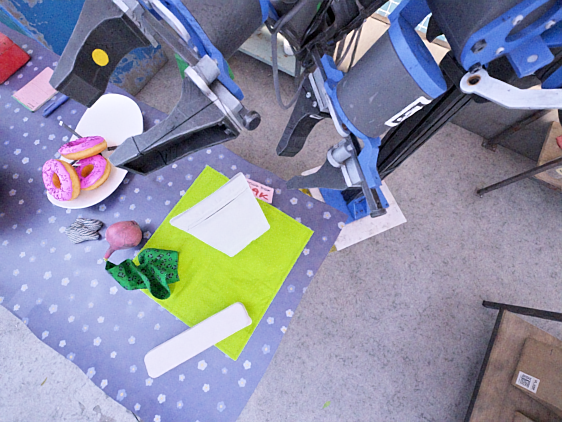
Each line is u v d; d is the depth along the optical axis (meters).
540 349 0.979
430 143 1.490
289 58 1.483
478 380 1.034
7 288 0.530
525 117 1.270
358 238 0.849
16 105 0.669
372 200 0.171
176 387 0.476
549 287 1.245
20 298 0.524
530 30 0.108
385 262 1.284
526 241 1.314
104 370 0.484
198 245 0.555
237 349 0.494
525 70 0.114
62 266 0.543
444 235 1.325
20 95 0.672
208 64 0.126
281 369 1.143
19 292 0.528
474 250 1.301
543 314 0.936
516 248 1.303
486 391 0.997
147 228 0.568
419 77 0.125
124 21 0.156
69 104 0.670
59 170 0.498
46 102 0.672
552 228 1.334
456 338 1.179
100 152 0.574
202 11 0.134
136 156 0.141
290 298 0.522
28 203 0.587
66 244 0.558
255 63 1.676
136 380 0.479
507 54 0.120
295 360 1.154
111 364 0.487
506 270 1.270
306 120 0.222
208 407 0.466
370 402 1.104
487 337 1.180
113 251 0.515
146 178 0.605
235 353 0.492
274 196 0.590
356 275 1.265
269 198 0.568
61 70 0.157
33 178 0.606
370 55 0.139
